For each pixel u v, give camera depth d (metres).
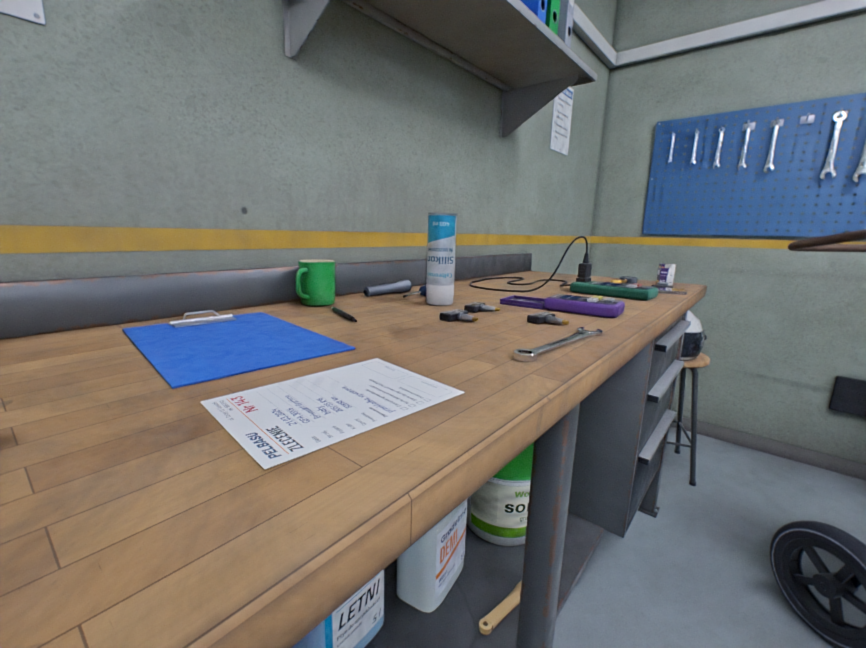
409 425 0.343
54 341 0.570
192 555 0.202
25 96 0.571
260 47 0.805
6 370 0.453
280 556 0.203
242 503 0.241
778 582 1.197
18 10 0.552
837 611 1.068
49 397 0.384
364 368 0.482
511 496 1.053
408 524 0.254
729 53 1.920
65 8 0.588
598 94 2.192
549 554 0.645
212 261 0.798
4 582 0.185
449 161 1.311
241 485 0.258
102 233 0.659
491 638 0.849
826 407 1.877
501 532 1.088
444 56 1.202
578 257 2.338
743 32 1.848
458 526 0.953
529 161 1.718
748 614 1.162
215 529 0.220
